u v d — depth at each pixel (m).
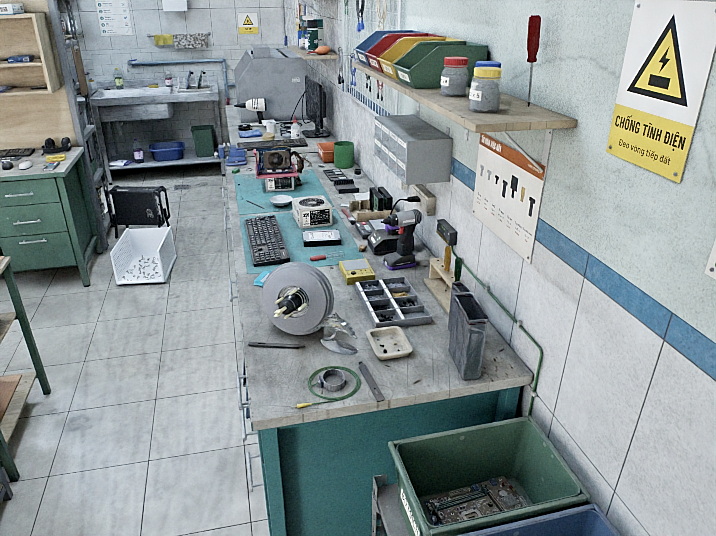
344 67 3.128
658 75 0.922
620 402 1.121
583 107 1.135
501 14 1.415
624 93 1.007
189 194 5.215
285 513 1.555
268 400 1.361
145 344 3.026
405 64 1.592
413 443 1.336
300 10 4.401
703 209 0.868
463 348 1.397
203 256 4.016
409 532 1.314
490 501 1.357
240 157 3.151
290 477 1.494
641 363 1.048
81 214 3.748
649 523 1.066
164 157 5.559
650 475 1.052
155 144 5.725
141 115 5.268
